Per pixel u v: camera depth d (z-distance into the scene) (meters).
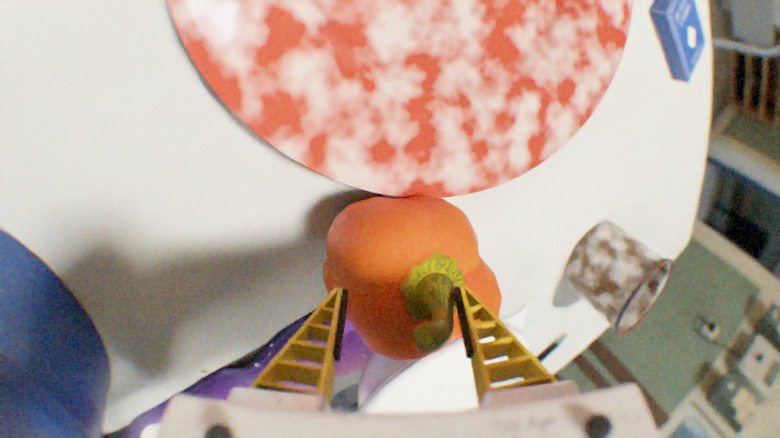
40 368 0.104
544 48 0.180
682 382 1.011
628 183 0.295
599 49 0.179
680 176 0.343
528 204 0.251
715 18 1.283
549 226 0.273
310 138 0.147
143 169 0.146
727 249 1.238
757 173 1.403
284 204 0.183
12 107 0.100
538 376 0.093
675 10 0.190
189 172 0.156
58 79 0.108
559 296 0.339
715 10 1.252
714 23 1.298
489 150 0.186
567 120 0.194
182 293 0.185
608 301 0.263
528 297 0.314
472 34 0.166
